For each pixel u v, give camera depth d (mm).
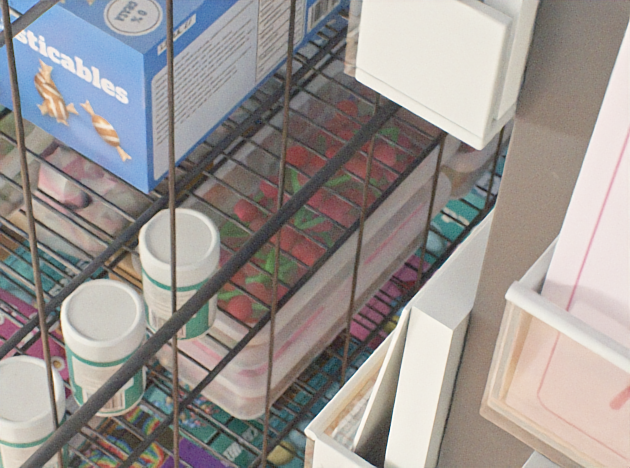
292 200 1046
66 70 889
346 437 1550
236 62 931
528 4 321
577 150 344
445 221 1615
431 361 418
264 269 1180
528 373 351
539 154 352
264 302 1163
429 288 411
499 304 395
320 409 1719
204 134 943
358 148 1080
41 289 838
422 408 435
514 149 356
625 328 326
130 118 881
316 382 1739
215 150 945
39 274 828
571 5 319
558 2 321
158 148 903
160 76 862
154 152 901
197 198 1216
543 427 358
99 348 1033
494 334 404
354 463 463
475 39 323
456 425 442
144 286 1109
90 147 926
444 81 336
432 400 429
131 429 1094
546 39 329
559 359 343
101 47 854
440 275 413
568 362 341
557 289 331
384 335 1799
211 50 897
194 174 935
